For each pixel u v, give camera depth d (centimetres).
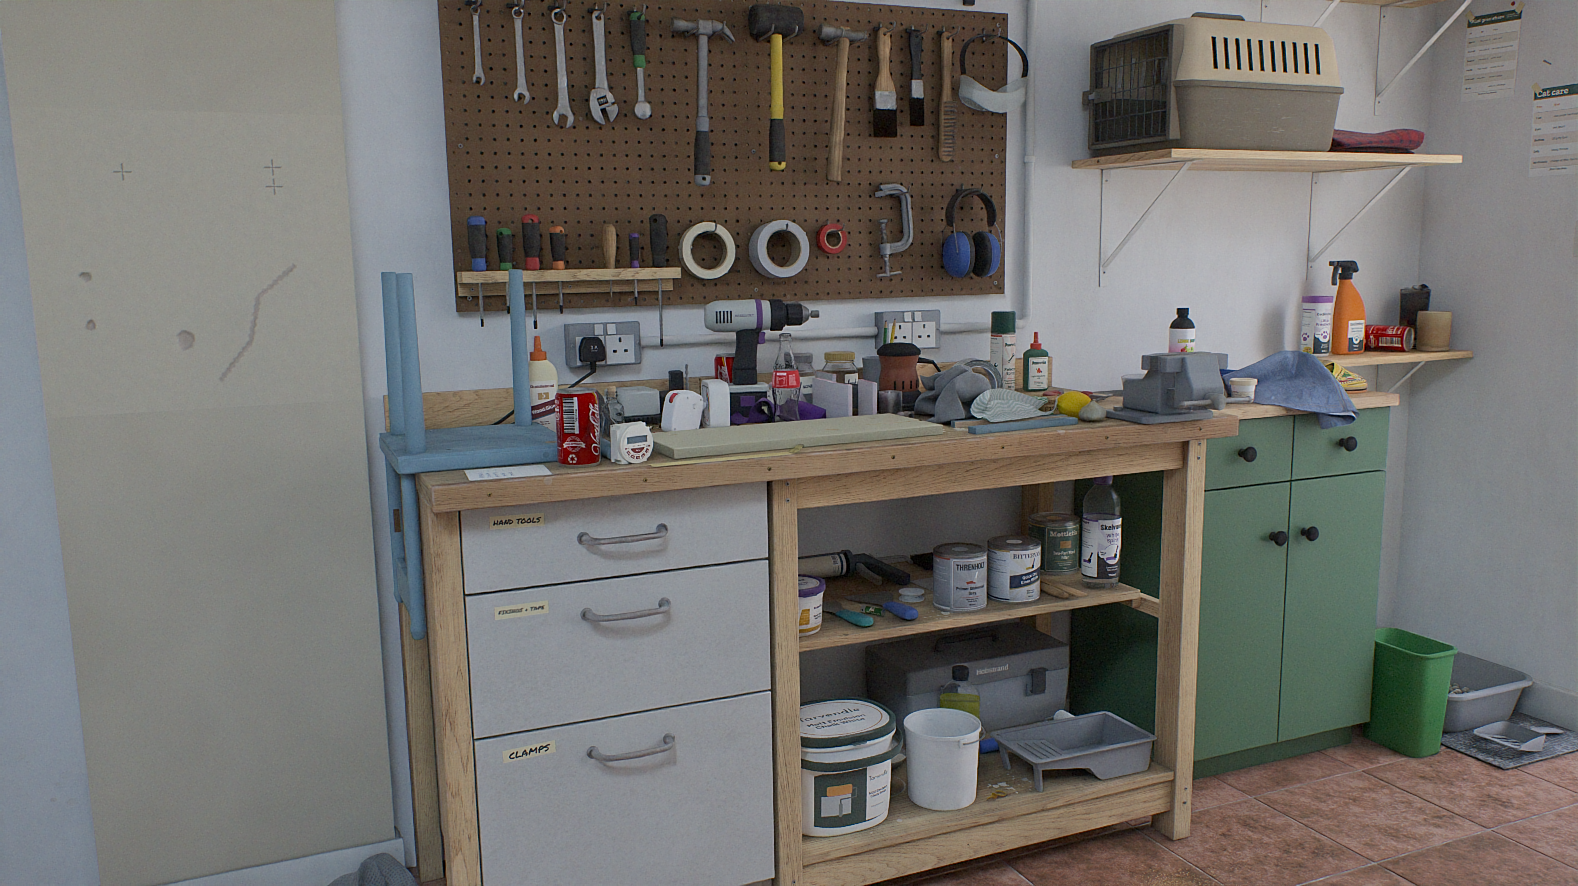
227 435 214.7
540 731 192.9
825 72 253.6
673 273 240.2
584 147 235.9
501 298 233.7
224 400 213.7
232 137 208.4
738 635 204.4
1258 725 278.3
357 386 222.3
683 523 197.5
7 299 203.7
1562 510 302.5
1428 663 283.9
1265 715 278.7
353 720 230.6
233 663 220.6
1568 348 297.8
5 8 192.9
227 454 215.2
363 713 231.1
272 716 224.6
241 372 214.2
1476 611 326.3
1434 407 333.0
